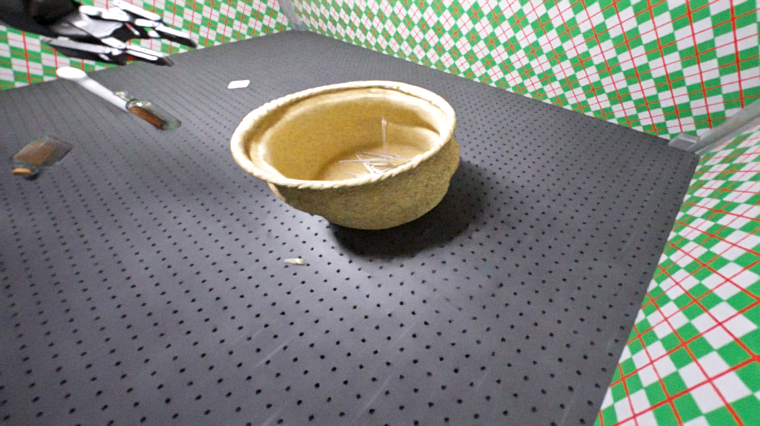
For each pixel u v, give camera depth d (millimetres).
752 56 433
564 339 325
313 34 1157
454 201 482
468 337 326
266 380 294
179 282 371
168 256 399
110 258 395
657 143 615
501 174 535
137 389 287
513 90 783
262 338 323
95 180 511
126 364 303
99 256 398
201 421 269
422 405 280
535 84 721
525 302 356
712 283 283
